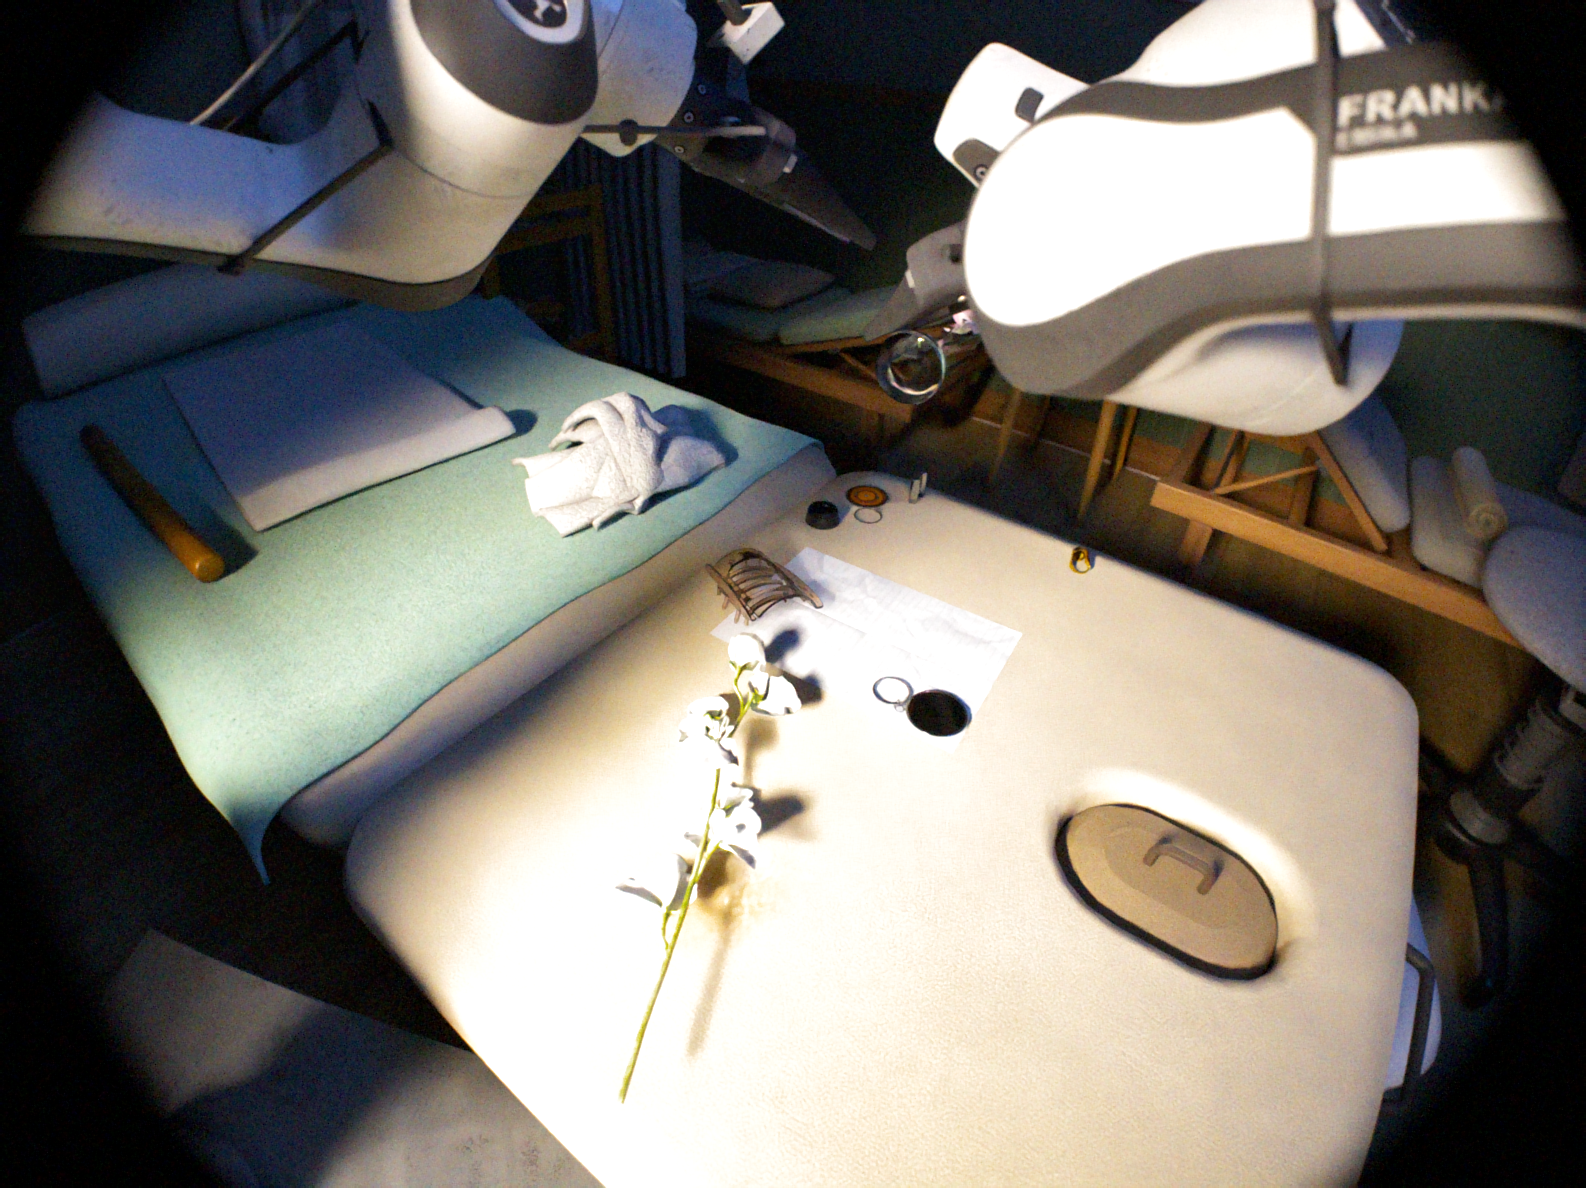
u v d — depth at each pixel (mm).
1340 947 434
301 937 999
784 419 2456
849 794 529
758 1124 357
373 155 275
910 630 676
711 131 371
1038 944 442
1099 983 421
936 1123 359
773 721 581
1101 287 203
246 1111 480
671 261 1985
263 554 722
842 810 518
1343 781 545
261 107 298
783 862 483
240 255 296
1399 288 144
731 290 2226
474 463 887
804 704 597
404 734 556
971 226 243
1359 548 1413
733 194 2686
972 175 338
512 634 643
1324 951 432
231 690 568
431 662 610
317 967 966
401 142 281
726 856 485
